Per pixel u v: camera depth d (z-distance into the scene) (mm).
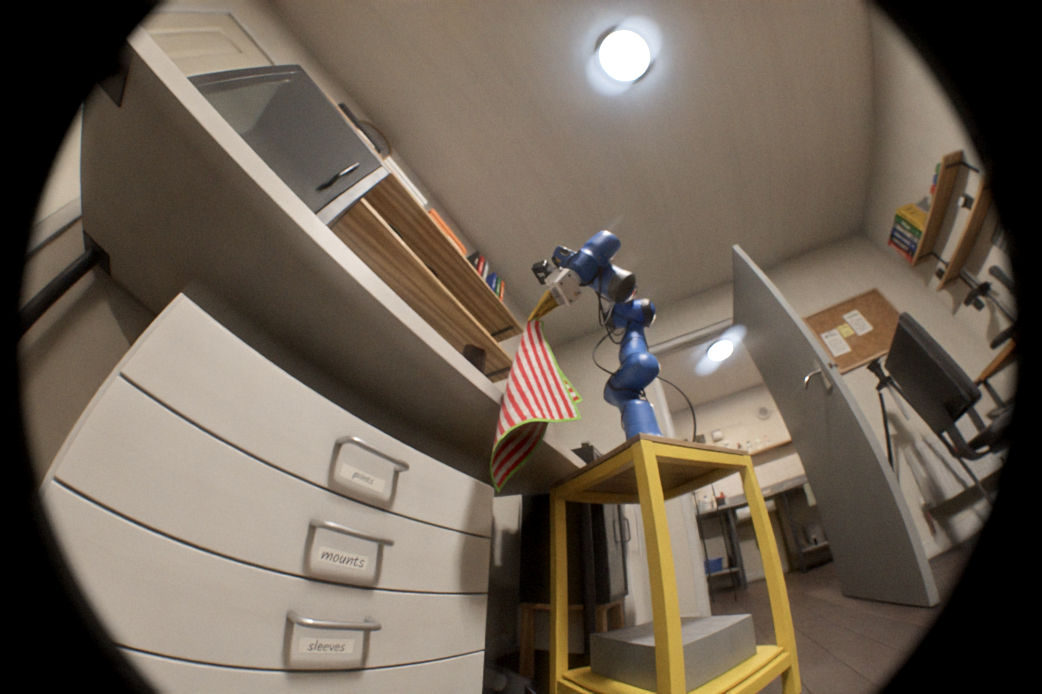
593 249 758
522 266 2305
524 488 1096
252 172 254
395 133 1526
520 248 2183
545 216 1980
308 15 887
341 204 506
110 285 328
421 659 277
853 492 750
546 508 1107
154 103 148
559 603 606
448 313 1301
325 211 465
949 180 596
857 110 987
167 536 137
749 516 2322
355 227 975
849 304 1492
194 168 225
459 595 388
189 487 165
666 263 2206
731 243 1999
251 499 214
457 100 1397
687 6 879
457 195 1870
